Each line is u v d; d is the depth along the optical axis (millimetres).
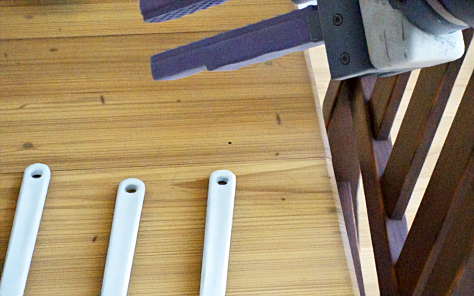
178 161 917
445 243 900
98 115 948
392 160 1111
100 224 872
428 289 926
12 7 1035
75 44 1005
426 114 1026
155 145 928
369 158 1167
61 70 983
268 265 850
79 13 1032
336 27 500
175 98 964
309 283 841
